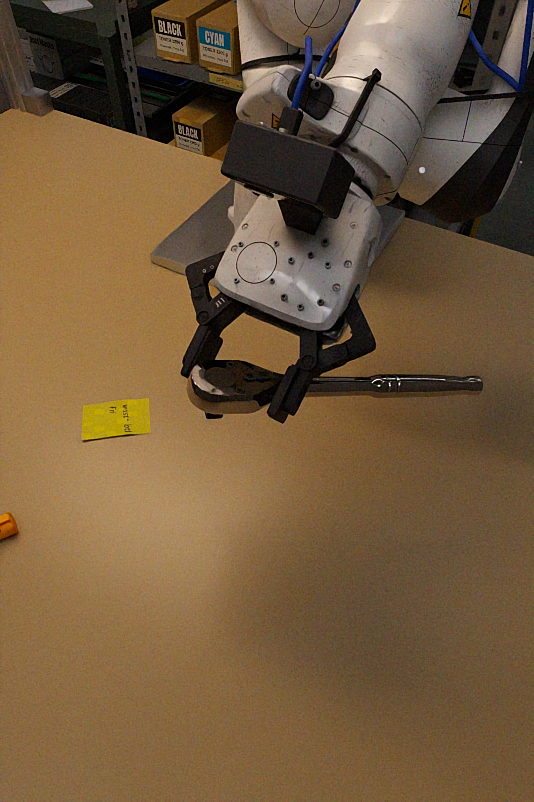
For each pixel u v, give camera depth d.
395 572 0.554
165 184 0.977
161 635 0.516
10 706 0.479
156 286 0.813
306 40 0.360
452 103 0.476
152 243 0.875
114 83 1.544
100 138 1.074
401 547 0.570
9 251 0.860
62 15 1.478
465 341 0.749
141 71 2.490
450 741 0.466
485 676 0.496
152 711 0.478
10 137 1.074
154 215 0.920
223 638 0.515
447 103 0.476
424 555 0.565
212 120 1.534
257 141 0.332
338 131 0.384
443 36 0.400
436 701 0.484
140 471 0.622
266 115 0.398
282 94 0.369
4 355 0.728
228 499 0.602
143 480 0.616
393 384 0.455
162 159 1.028
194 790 0.444
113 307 0.785
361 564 0.559
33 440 0.647
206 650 0.508
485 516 0.592
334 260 0.397
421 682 0.493
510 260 0.855
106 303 0.790
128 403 0.679
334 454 0.638
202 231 0.864
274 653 0.507
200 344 0.420
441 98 0.463
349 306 0.407
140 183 0.979
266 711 0.478
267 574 0.552
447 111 0.474
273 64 0.666
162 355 0.730
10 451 0.637
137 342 0.744
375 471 0.625
